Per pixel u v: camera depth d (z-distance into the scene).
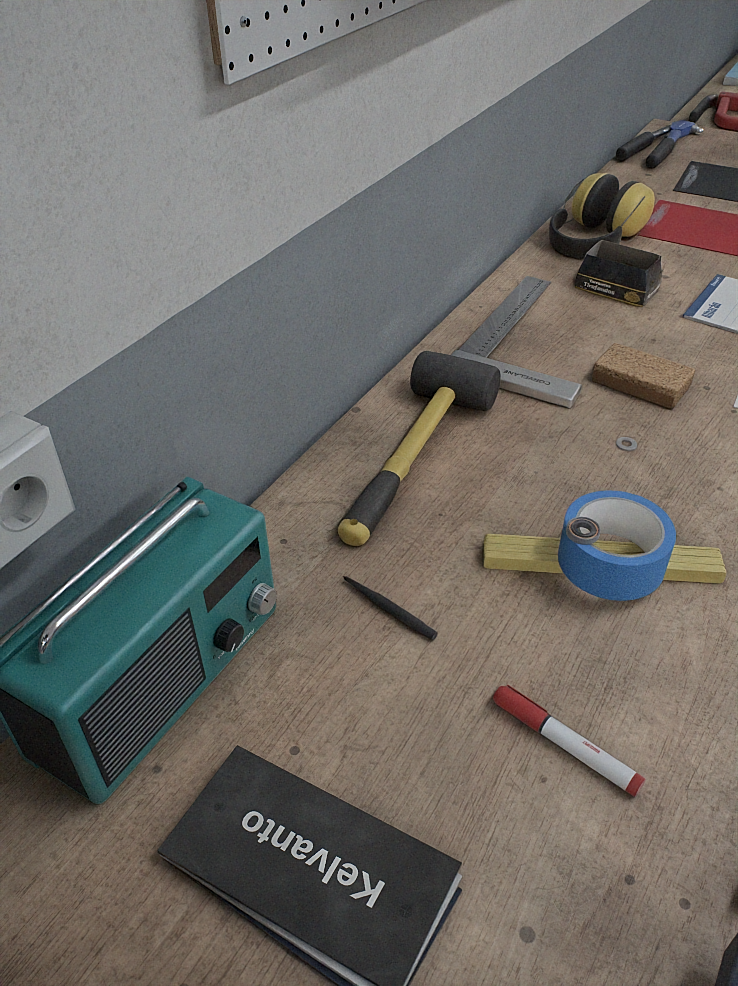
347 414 1.043
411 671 0.755
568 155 1.483
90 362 0.667
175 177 0.678
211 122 0.691
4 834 0.646
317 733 0.709
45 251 0.593
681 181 1.569
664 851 0.630
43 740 0.623
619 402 1.054
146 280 0.689
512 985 0.564
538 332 1.180
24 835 0.645
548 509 0.910
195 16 0.638
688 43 1.936
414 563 0.853
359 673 0.754
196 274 0.740
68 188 0.592
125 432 0.731
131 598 0.651
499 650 0.771
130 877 0.621
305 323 0.923
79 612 0.617
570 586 0.827
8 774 0.684
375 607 0.811
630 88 1.666
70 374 0.653
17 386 0.613
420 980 0.567
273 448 0.955
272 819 0.637
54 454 0.610
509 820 0.650
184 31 0.633
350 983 0.561
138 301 0.690
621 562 0.762
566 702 0.728
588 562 0.776
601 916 0.596
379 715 0.721
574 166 1.532
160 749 0.699
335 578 0.839
